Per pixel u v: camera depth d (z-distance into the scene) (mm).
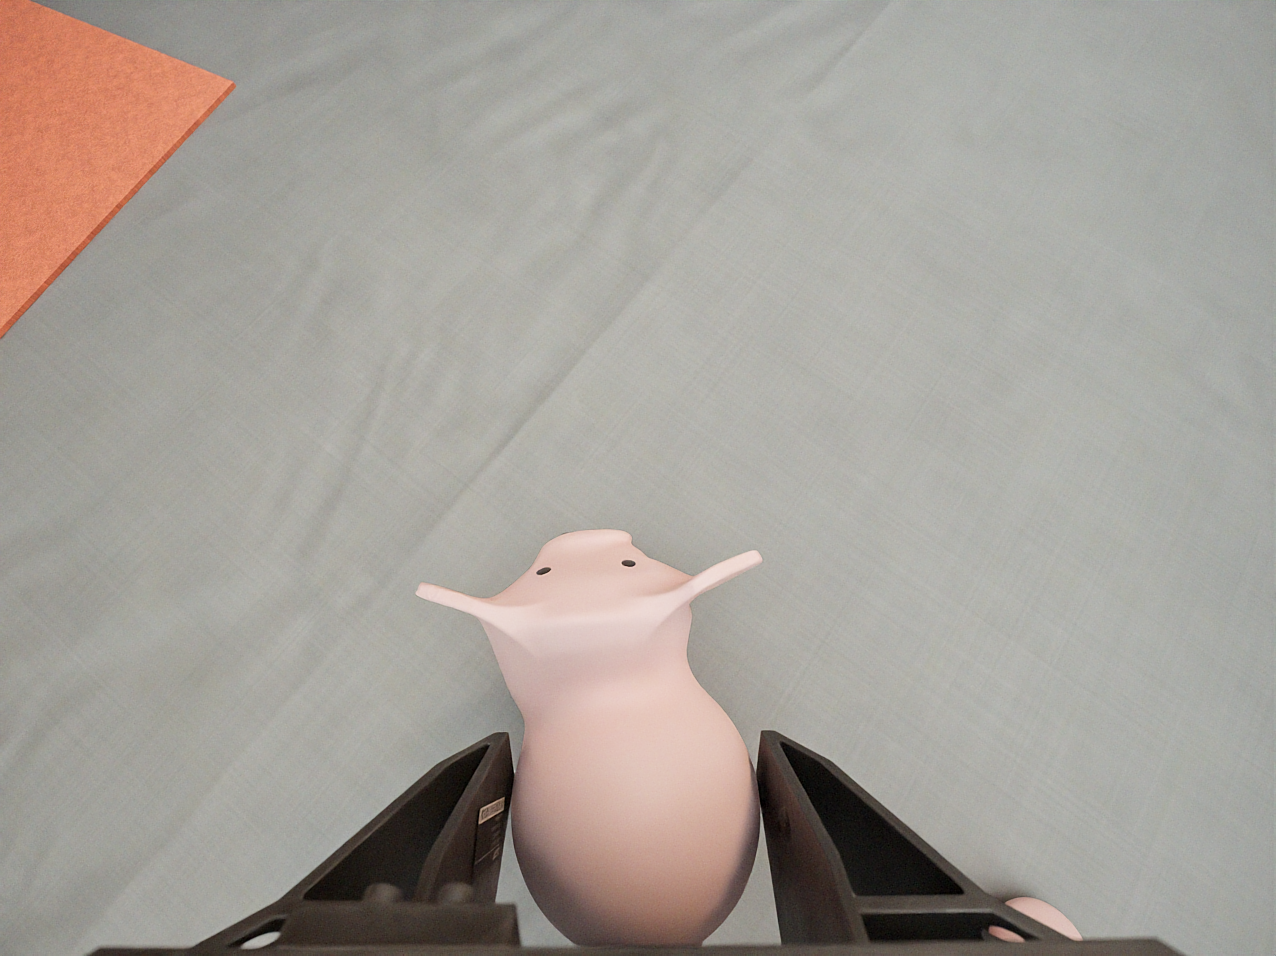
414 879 99
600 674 106
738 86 243
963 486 190
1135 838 159
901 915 77
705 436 194
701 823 93
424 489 186
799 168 230
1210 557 185
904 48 253
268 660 169
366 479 187
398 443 191
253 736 163
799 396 199
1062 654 174
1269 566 184
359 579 177
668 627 107
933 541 184
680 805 93
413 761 162
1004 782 163
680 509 186
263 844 155
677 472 190
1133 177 233
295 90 238
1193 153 238
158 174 223
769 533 184
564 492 187
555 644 102
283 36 247
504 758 111
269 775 160
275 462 188
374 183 224
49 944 147
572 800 95
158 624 172
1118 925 153
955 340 207
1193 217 227
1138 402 201
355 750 162
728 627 175
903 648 174
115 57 239
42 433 189
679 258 216
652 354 203
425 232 217
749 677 171
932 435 196
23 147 223
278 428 192
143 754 161
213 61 242
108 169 221
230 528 181
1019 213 226
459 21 252
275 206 219
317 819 157
